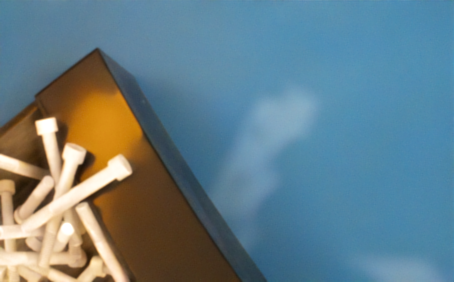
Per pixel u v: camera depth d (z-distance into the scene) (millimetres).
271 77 487
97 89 397
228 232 422
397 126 475
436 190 457
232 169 457
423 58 497
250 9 509
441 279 431
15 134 399
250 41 498
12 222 409
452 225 447
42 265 356
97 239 359
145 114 427
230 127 470
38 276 394
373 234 443
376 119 476
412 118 478
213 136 466
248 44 497
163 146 414
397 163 464
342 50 497
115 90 398
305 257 434
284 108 477
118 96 396
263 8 510
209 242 362
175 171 397
